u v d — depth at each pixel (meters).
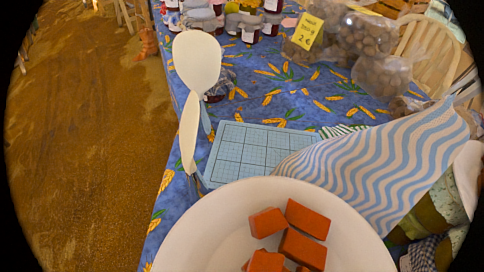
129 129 1.459
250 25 0.701
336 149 0.254
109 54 2.144
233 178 0.393
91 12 3.064
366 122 0.524
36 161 1.220
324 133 0.464
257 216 0.148
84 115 1.524
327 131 0.463
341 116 0.532
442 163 0.170
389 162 0.200
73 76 1.858
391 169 0.202
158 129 1.476
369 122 0.525
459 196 0.198
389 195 0.222
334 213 0.171
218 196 0.173
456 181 0.193
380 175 0.214
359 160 0.225
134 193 1.149
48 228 0.961
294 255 0.144
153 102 1.661
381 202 0.234
